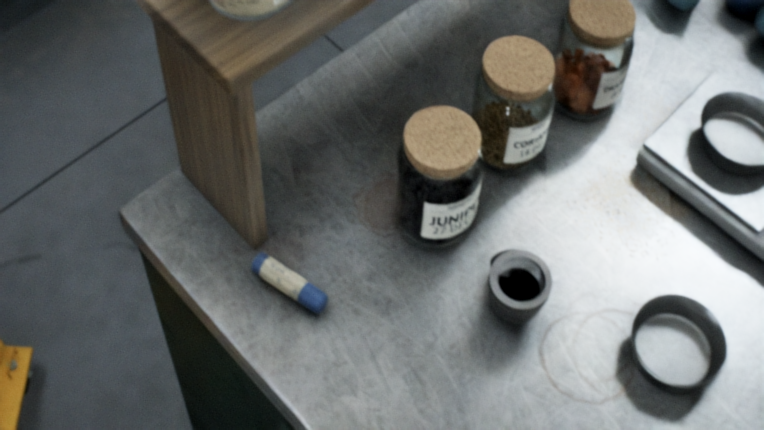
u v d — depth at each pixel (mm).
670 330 1002
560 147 1129
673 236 1068
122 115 2298
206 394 1276
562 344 992
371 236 1054
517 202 1085
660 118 1159
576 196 1092
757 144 1091
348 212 1069
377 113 1146
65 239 2107
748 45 1232
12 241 2099
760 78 1202
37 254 2083
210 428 1387
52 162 2217
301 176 1093
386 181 1094
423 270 1033
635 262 1048
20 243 2097
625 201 1090
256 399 1074
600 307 1016
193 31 848
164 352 1971
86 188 2182
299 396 951
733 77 1200
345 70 1180
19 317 1999
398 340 988
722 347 966
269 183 1087
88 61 2388
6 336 1974
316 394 953
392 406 949
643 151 1093
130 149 2245
